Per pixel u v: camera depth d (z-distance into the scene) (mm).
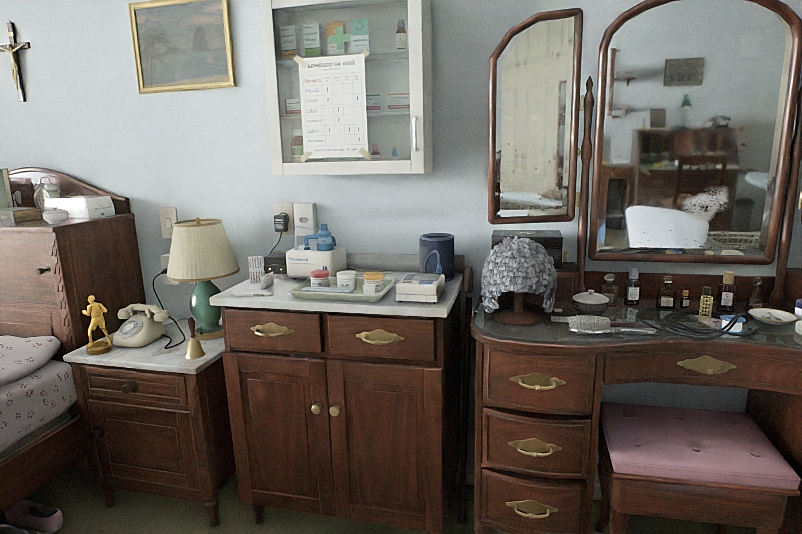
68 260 1698
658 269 1585
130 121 1906
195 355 1611
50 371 1672
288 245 1865
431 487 1476
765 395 1469
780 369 1199
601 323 1275
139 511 1786
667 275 1555
